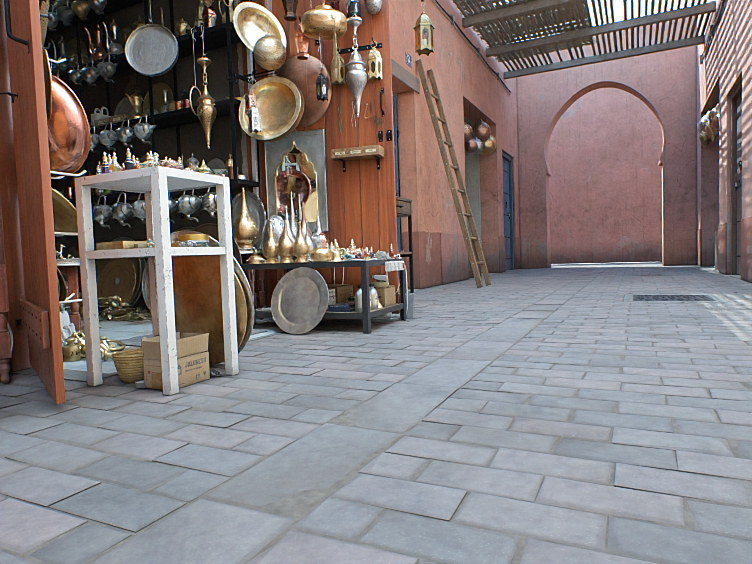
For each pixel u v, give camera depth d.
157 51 3.333
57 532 0.773
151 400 1.496
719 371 1.597
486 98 8.285
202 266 1.846
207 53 3.555
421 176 5.734
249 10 3.184
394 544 0.709
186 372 1.640
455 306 3.751
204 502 0.853
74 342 2.318
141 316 3.582
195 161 3.490
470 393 1.447
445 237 6.402
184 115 3.455
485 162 8.973
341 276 3.308
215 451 1.077
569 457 0.985
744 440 1.043
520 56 8.664
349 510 0.808
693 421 1.158
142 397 1.528
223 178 1.738
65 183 4.296
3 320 1.763
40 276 1.512
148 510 0.829
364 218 3.244
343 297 3.044
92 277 1.682
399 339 2.405
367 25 3.167
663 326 2.502
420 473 0.942
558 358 1.860
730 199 6.223
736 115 6.090
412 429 1.171
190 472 0.974
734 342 2.040
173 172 1.551
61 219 2.182
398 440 1.113
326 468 0.976
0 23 1.931
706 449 0.998
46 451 1.111
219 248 1.724
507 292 4.816
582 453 1.001
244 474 0.959
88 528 0.782
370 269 3.252
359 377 1.685
